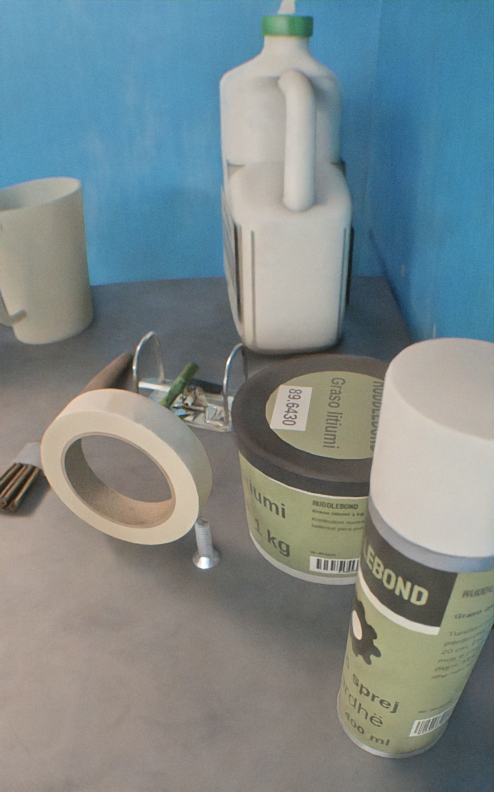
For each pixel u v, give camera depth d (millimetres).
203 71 639
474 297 443
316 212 477
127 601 408
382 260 744
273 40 402
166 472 376
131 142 710
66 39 575
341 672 381
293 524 380
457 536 208
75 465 409
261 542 421
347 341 613
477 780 341
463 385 192
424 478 196
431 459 189
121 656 383
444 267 505
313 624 402
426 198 529
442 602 236
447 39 397
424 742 340
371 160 746
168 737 352
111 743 348
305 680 377
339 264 520
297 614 406
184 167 750
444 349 205
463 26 359
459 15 360
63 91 634
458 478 189
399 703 300
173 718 359
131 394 362
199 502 392
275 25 389
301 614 406
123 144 711
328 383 397
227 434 514
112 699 365
